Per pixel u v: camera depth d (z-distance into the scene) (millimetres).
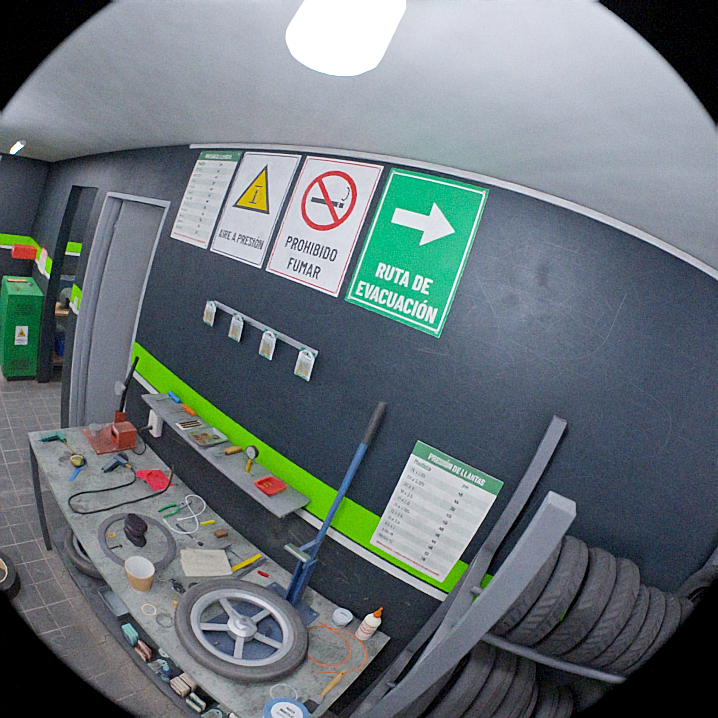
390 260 1131
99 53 565
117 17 402
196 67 694
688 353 714
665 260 740
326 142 1170
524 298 948
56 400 3002
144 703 920
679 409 726
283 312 1326
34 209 3505
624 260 804
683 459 709
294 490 1302
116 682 954
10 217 3204
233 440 1459
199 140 1524
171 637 817
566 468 888
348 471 1097
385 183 1136
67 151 2386
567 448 889
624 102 353
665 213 595
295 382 1304
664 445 745
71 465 1333
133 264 2543
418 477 1092
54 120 1262
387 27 247
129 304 2649
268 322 1360
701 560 621
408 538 1105
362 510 1186
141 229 2477
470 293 1021
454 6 324
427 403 1084
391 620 1132
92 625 1213
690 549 654
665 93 270
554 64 363
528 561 375
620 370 820
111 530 1131
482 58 432
